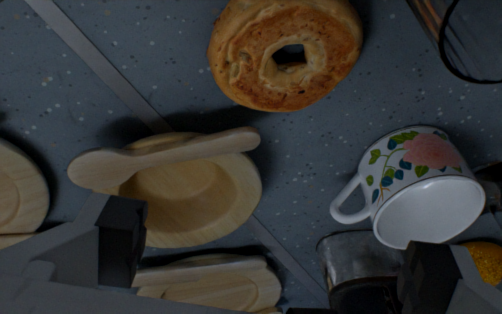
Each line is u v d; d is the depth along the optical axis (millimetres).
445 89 393
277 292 531
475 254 522
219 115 382
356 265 470
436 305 138
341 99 387
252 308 546
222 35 307
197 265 474
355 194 463
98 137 381
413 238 436
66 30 319
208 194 420
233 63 320
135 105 365
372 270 467
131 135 384
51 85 346
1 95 345
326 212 475
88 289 103
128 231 135
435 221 440
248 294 540
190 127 386
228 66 319
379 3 336
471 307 131
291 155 420
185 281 485
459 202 430
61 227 132
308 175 438
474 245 527
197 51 343
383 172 399
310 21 305
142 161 351
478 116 418
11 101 350
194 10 323
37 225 417
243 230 477
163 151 347
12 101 350
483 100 406
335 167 436
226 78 326
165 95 364
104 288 511
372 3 335
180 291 520
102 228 135
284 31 307
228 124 389
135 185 404
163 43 336
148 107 367
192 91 364
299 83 336
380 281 459
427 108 404
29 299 97
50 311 95
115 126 376
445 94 397
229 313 102
